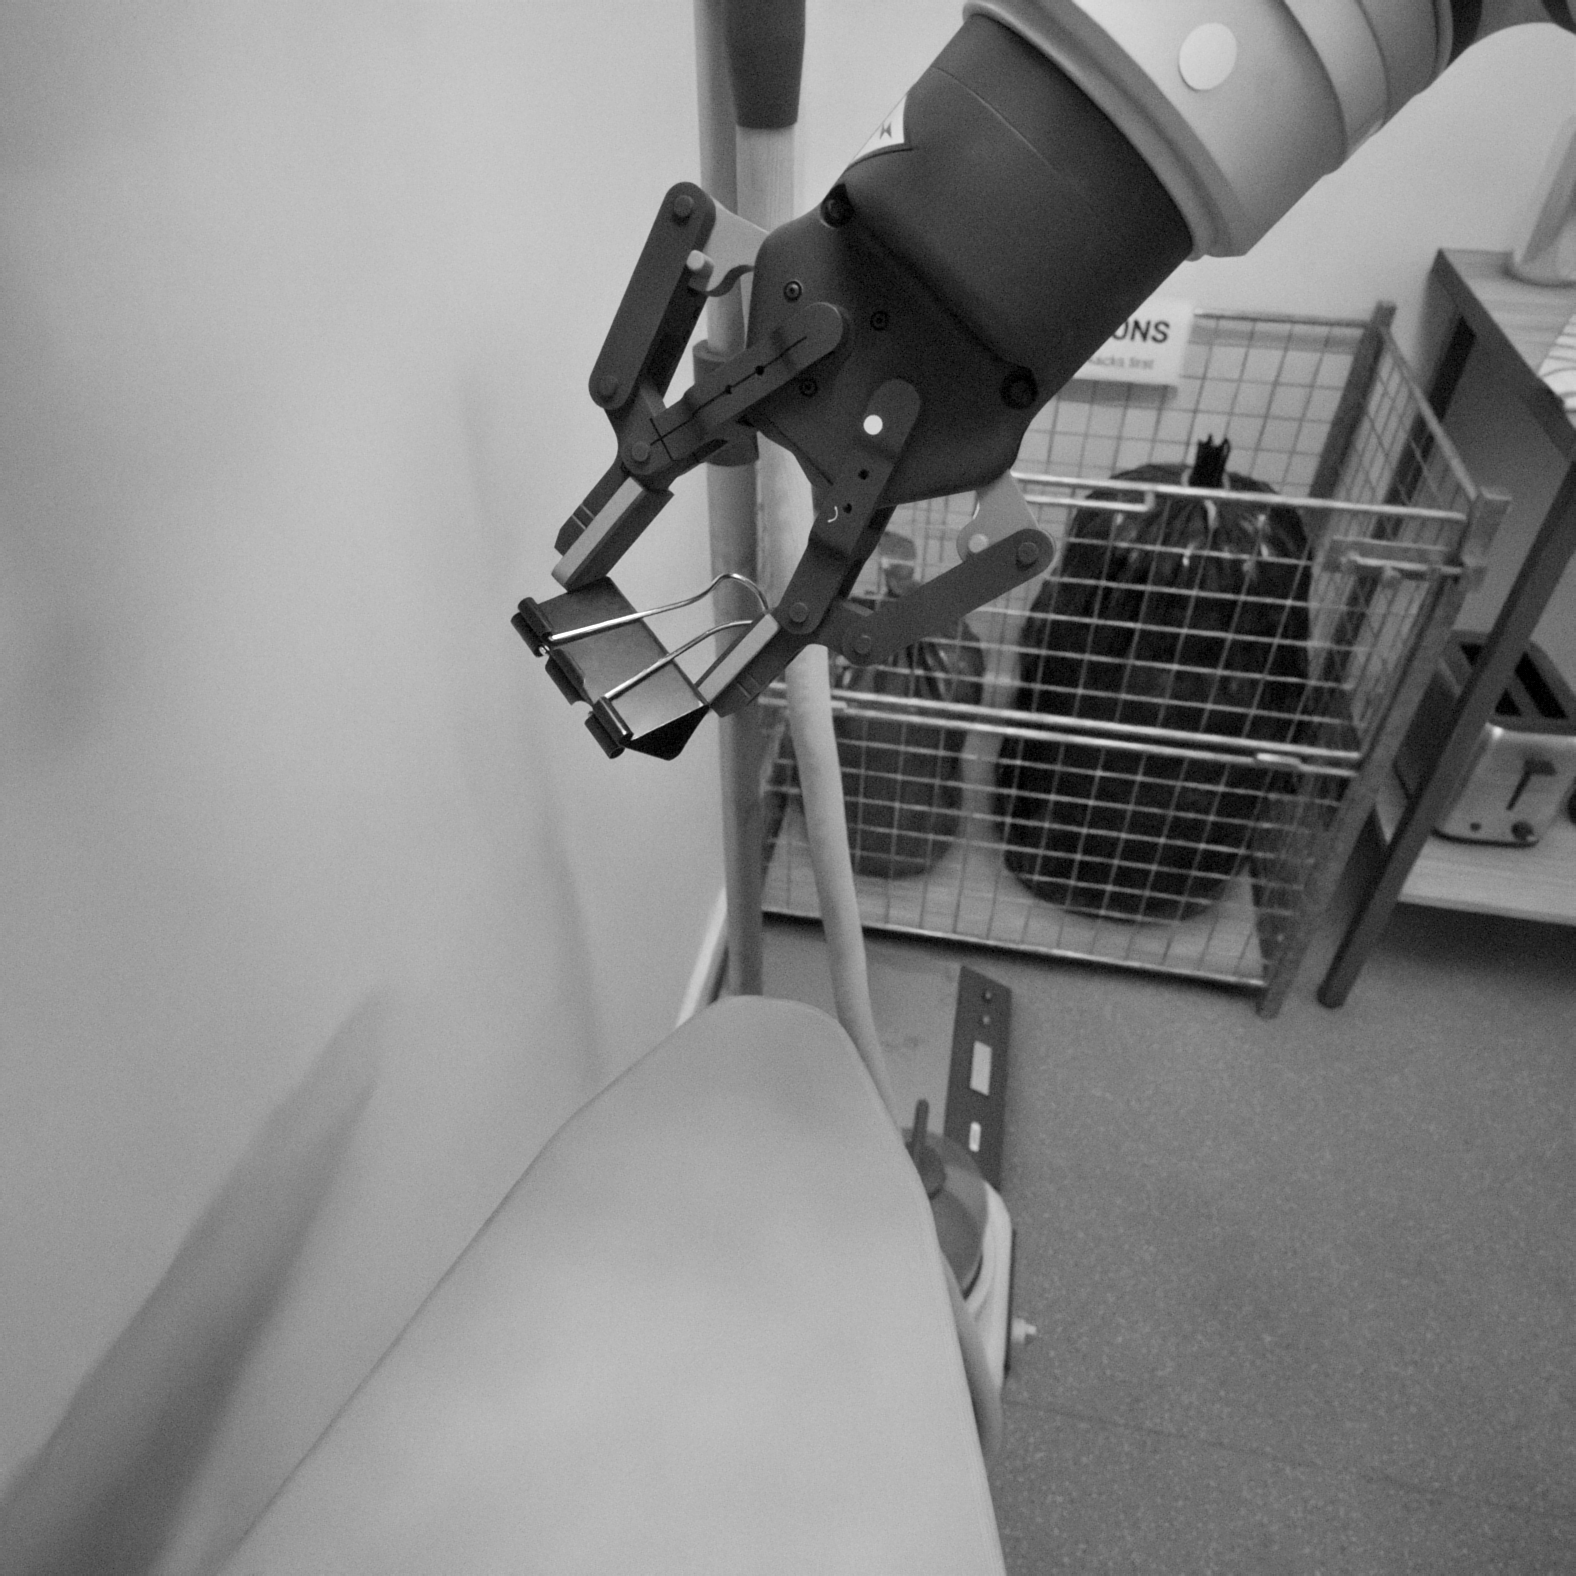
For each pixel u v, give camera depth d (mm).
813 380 289
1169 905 1672
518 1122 956
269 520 521
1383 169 1479
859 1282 465
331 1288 674
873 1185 497
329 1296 672
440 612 698
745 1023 562
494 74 676
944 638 1648
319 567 565
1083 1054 1619
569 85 784
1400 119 1441
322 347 543
